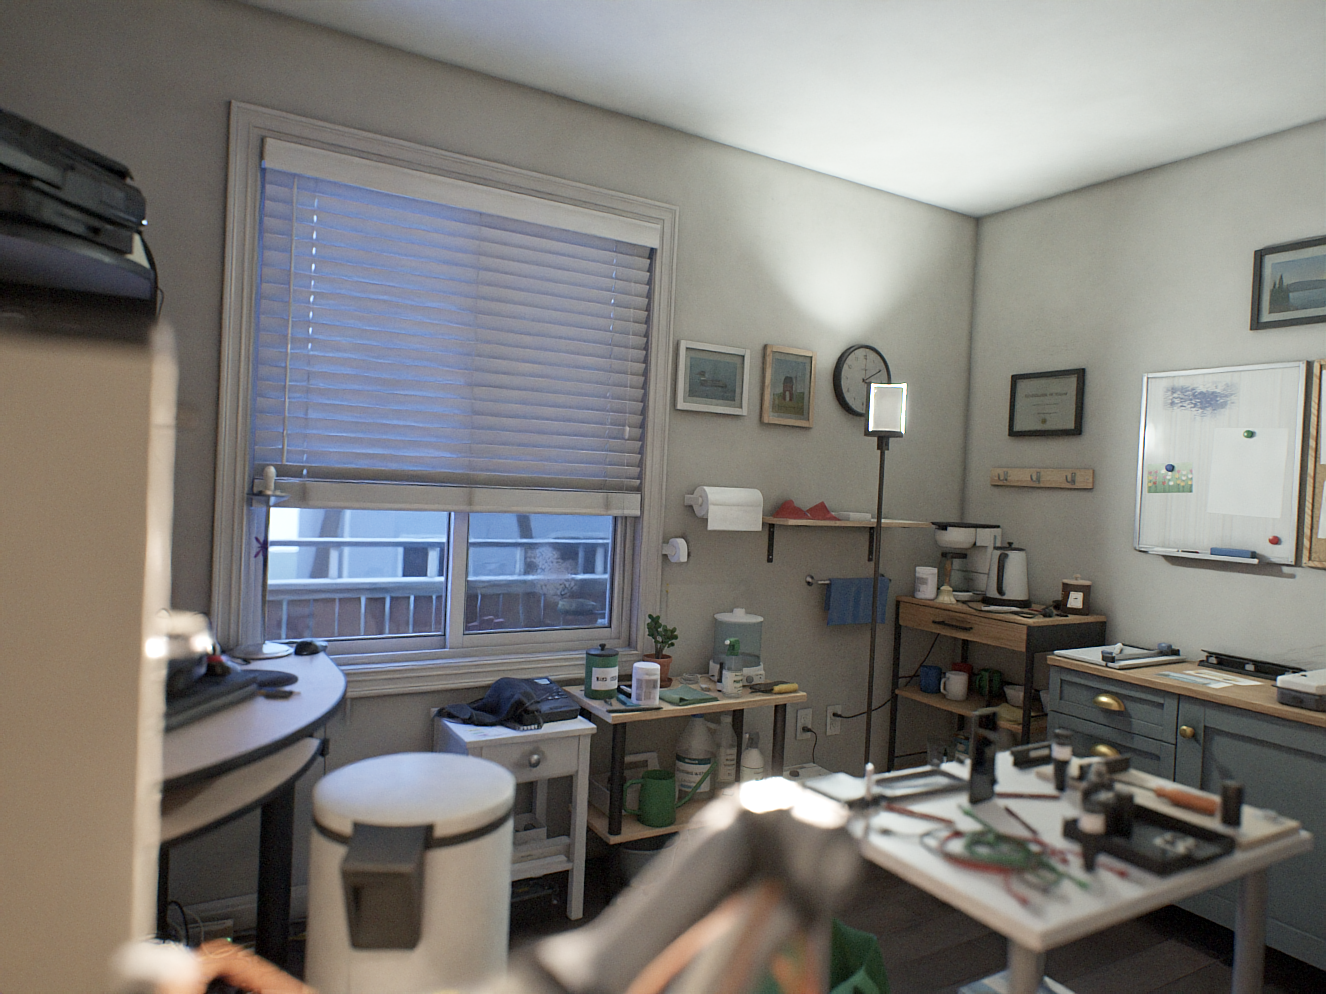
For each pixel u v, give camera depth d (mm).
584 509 2789
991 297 3629
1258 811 1539
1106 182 3206
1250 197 2782
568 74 2559
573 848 2449
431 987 1401
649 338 2903
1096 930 2530
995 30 2205
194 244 2211
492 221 2620
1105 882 1259
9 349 530
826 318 3292
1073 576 3267
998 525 3436
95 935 564
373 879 1297
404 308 2494
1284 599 2661
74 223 1636
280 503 2327
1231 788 1425
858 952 1857
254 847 2336
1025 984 1171
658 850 2647
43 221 1549
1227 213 2840
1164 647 2838
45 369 539
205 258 2224
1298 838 1464
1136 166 3051
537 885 2456
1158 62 2325
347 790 1477
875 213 3399
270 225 2309
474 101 2567
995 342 3604
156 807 1539
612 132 2802
